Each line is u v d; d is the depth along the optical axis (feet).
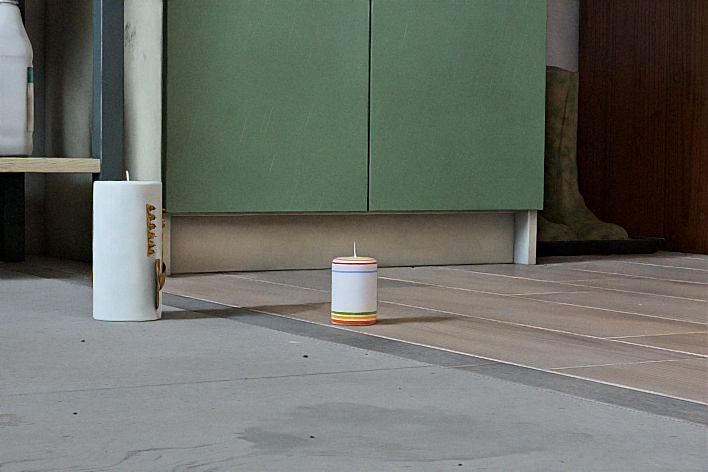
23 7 8.362
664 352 4.805
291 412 3.593
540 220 9.797
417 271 8.076
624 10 10.462
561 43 10.873
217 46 7.552
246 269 7.911
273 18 7.699
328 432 3.340
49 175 8.906
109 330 5.215
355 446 3.182
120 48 7.128
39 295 6.455
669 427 3.455
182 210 7.503
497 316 5.830
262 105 7.693
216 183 7.587
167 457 3.043
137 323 5.440
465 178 8.334
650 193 10.263
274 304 6.187
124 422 3.432
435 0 8.178
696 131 9.873
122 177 7.166
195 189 7.532
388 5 8.033
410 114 8.136
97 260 5.516
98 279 5.514
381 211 8.084
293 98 7.779
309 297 6.513
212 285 7.053
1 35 7.183
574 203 10.128
